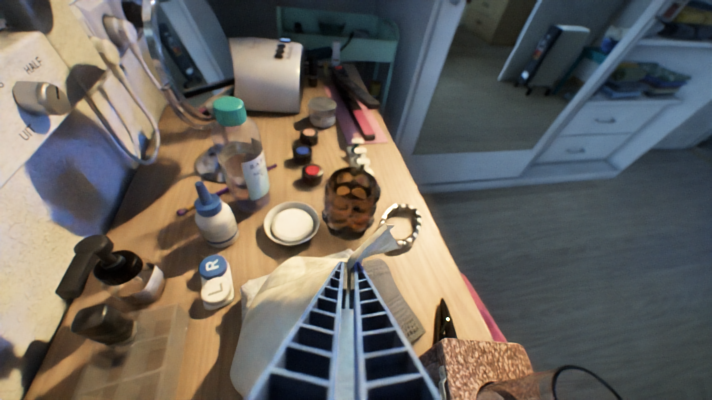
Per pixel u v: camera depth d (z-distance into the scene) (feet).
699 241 5.204
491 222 4.828
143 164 1.361
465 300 1.143
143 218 1.207
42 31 0.818
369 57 3.087
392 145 1.834
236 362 0.740
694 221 5.588
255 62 1.739
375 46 3.009
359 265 0.466
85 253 0.731
